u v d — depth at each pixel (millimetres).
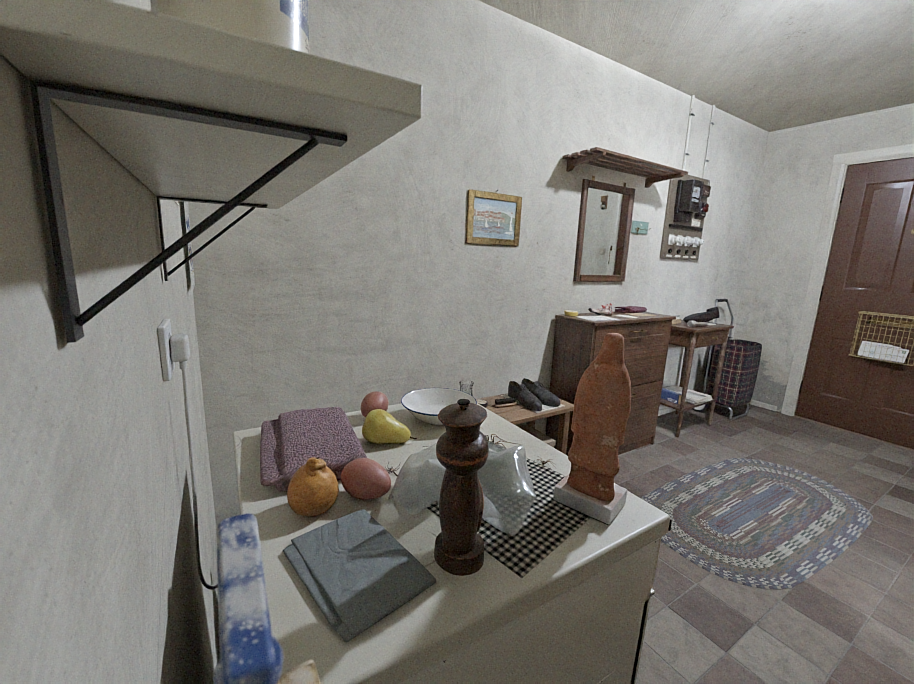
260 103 226
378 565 455
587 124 2249
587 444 572
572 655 518
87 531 240
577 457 582
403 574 443
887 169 2738
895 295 2752
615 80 2296
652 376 2527
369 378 1854
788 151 3206
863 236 2875
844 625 1348
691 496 2092
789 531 1830
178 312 880
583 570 487
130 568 326
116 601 282
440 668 392
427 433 827
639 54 2177
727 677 1167
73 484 226
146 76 193
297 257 1592
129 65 182
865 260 2875
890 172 2726
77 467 234
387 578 436
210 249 1433
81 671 211
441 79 1757
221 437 1572
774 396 3417
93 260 298
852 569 1608
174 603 512
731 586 1509
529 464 714
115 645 270
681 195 2732
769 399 3451
